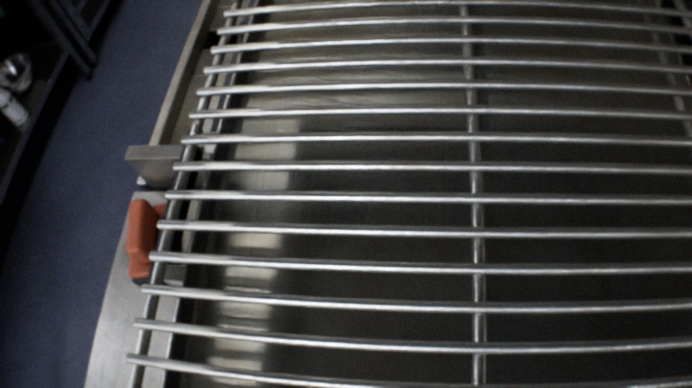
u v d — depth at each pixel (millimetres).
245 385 270
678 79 319
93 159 1960
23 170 2006
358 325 279
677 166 247
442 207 307
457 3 333
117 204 1826
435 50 371
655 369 238
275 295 247
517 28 373
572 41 301
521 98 339
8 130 1817
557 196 250
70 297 1657
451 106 287
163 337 602
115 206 1823
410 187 317
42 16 1825
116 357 596
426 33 382
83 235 1780
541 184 305
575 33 363
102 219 1803
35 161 2018
